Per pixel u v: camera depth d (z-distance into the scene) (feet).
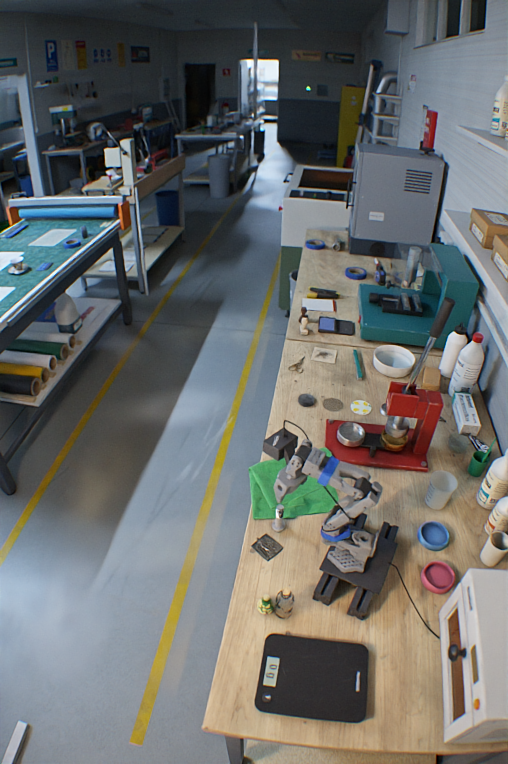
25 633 5.564
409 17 10.443
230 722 2.487
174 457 8.344
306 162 30.028
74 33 19.788
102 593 6.162
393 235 8.025
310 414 4.828
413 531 3.642
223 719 2.502
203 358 10.871
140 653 5.479
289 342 5.940
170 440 8.694
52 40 18.182
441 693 2.561
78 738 4.503
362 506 2.867
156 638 5.661
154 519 7.244
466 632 2.458
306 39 32.317
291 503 3.880
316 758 3.984
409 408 3.974
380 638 2.923
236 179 22.583
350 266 7.952
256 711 2.546
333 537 3.175
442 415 4.803
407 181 7.390
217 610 6.017
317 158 31.079
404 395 3.907
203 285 14.020
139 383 10.099
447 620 2.870
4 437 8.670
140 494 7.648
